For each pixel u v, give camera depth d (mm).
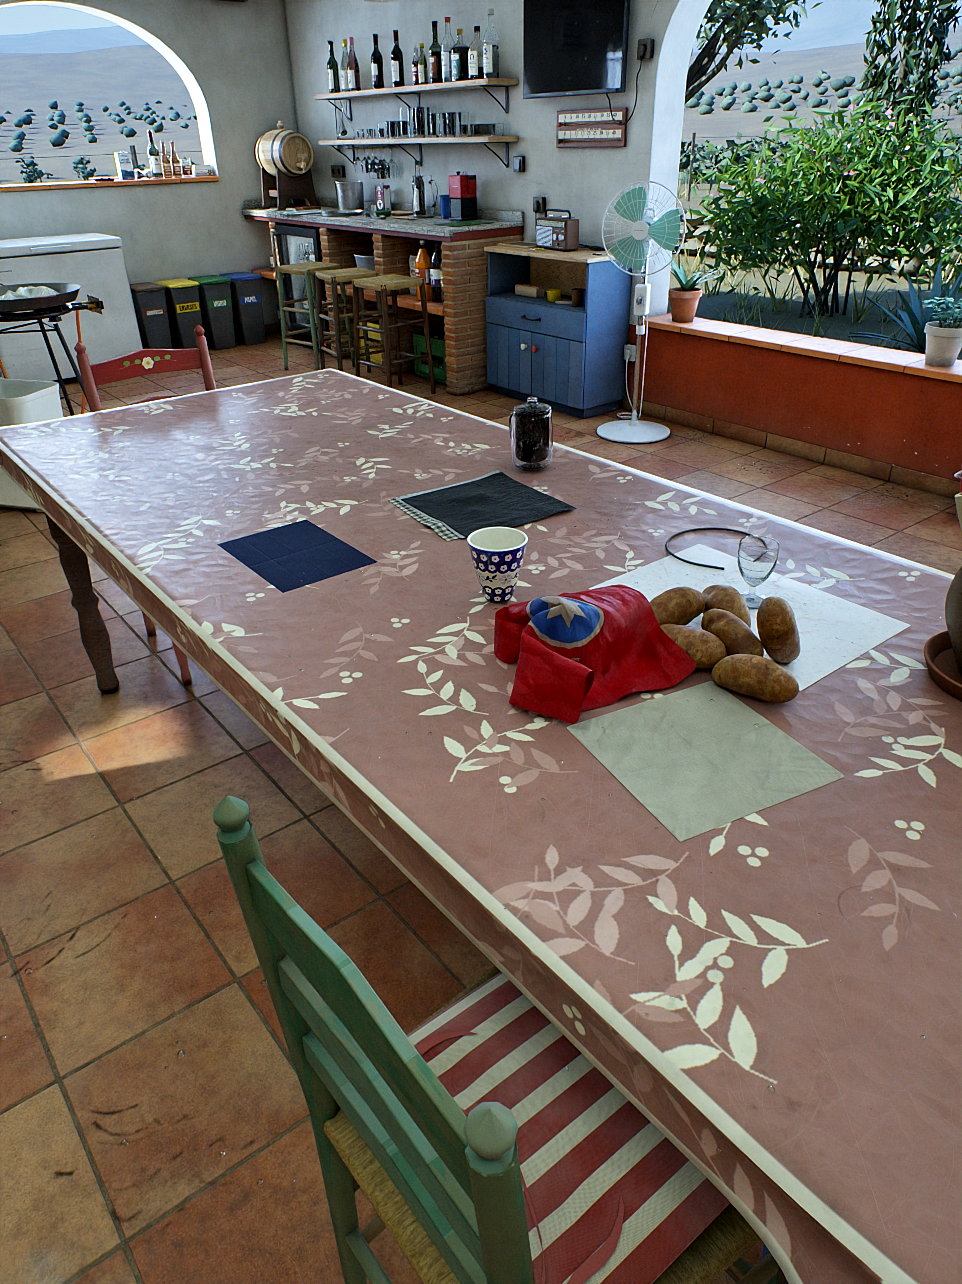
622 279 4604
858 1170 597
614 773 979
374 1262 1049
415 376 5791
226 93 6299
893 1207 575
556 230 4668
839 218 6390
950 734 1029
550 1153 876
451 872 843
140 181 6162
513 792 955
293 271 5623
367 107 5940
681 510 1646
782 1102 640
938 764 981
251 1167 1356
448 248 4927
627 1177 855
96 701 2499
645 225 3991
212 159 6459
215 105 6285
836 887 826
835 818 908
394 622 1296
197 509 1713
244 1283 1218
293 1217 1291
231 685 1262
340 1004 648
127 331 5910
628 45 4210
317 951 650
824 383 3982
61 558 2310
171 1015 1596
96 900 1842
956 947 763
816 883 831
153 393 5557
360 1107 799
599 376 4774
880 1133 620
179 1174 1349
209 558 1509
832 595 1337
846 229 6324
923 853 862
